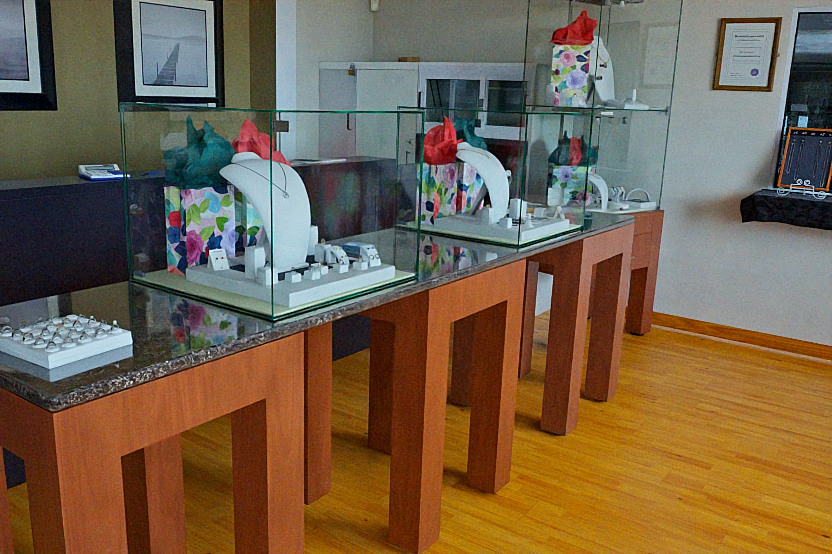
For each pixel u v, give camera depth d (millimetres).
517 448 3128
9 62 3863
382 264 2075
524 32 5103
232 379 1559
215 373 1517
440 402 2284
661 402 3665
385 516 2585
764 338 4518
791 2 4130
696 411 3571
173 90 4714
